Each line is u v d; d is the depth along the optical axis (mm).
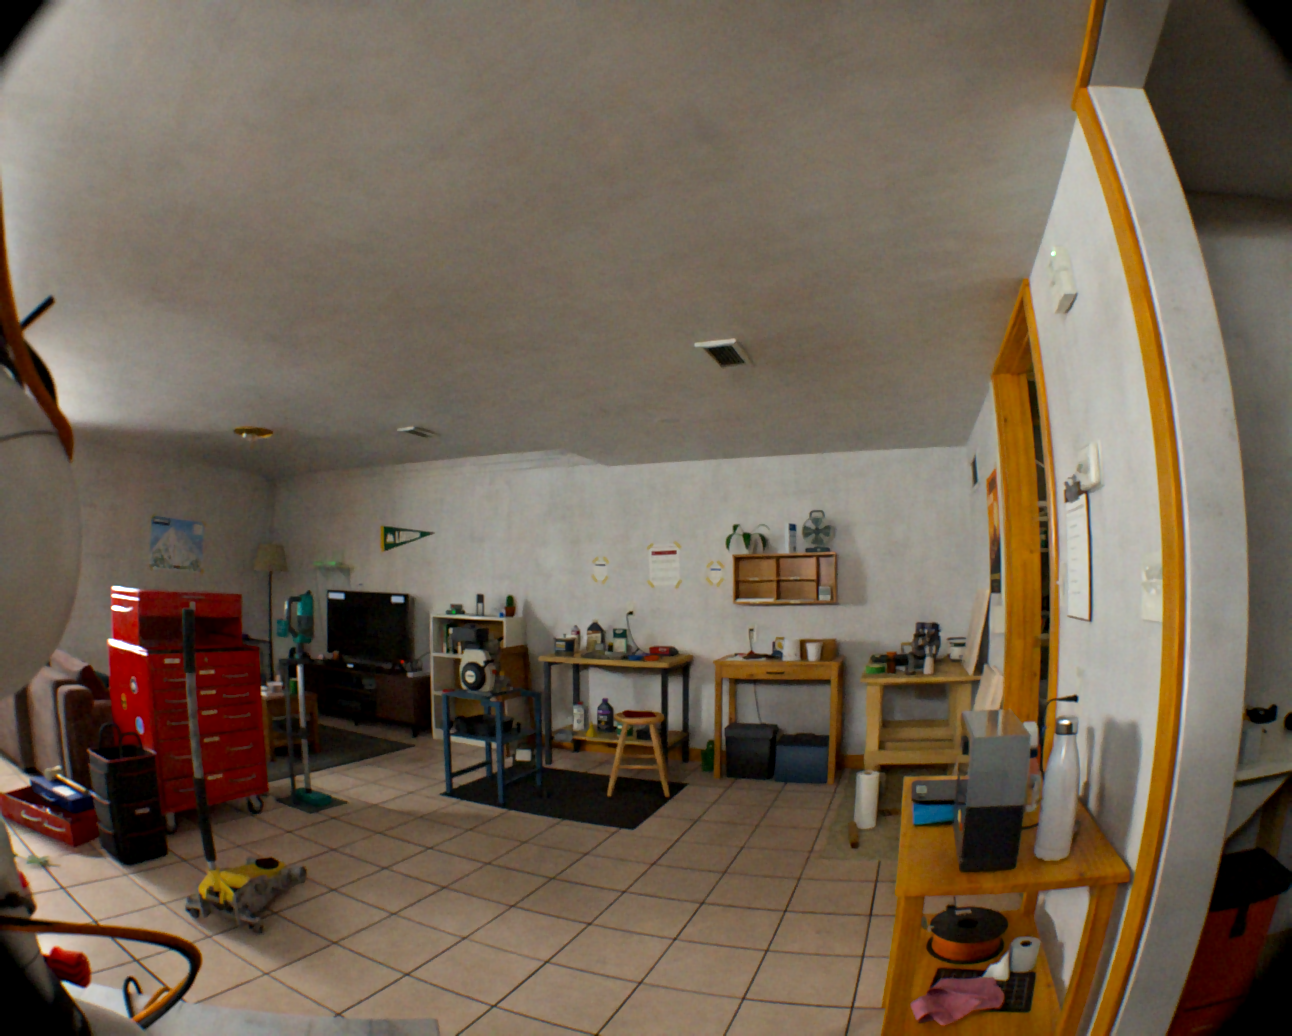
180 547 5213
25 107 728
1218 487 753
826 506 4448
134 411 3556
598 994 1652
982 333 2185
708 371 2759
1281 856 1019
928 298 1933
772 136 1195
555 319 2189
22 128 780
